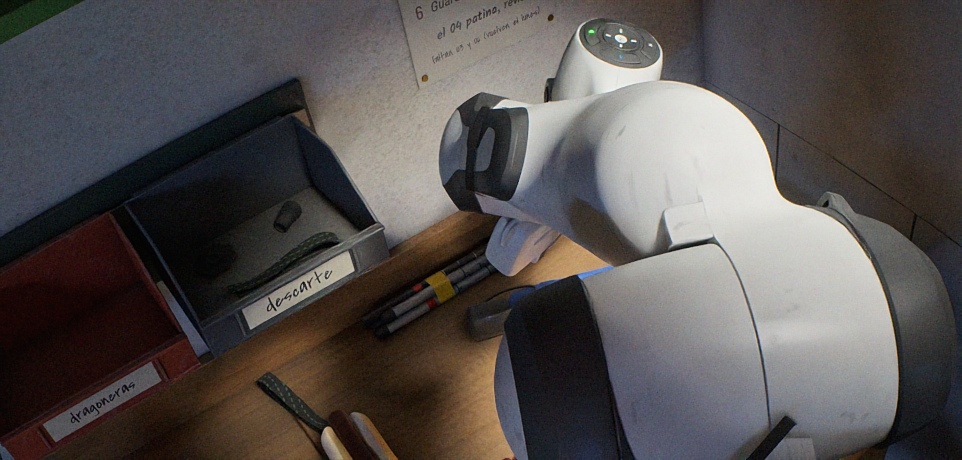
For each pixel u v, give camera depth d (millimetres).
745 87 1264
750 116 1290
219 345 967
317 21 1007
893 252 370
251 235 1078
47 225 994
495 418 1125
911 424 373
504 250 930
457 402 1154
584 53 737
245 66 1002
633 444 381
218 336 960
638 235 440
